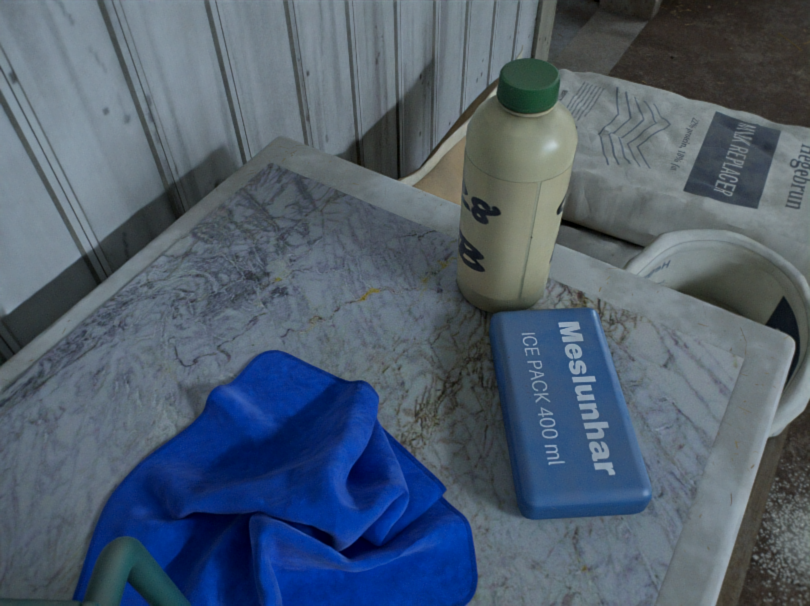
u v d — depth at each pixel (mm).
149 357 568
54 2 574
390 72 1102
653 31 2586
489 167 479
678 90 2329
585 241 1351
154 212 772
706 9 2690
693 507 481
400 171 1272
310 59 907
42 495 491
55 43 589
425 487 482
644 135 1334
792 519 1356
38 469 504
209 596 426
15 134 591
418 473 491
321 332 583
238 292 613
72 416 533
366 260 637
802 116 2224
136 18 649
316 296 609
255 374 553
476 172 492
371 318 592
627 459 467
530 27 1569
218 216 679
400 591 442
